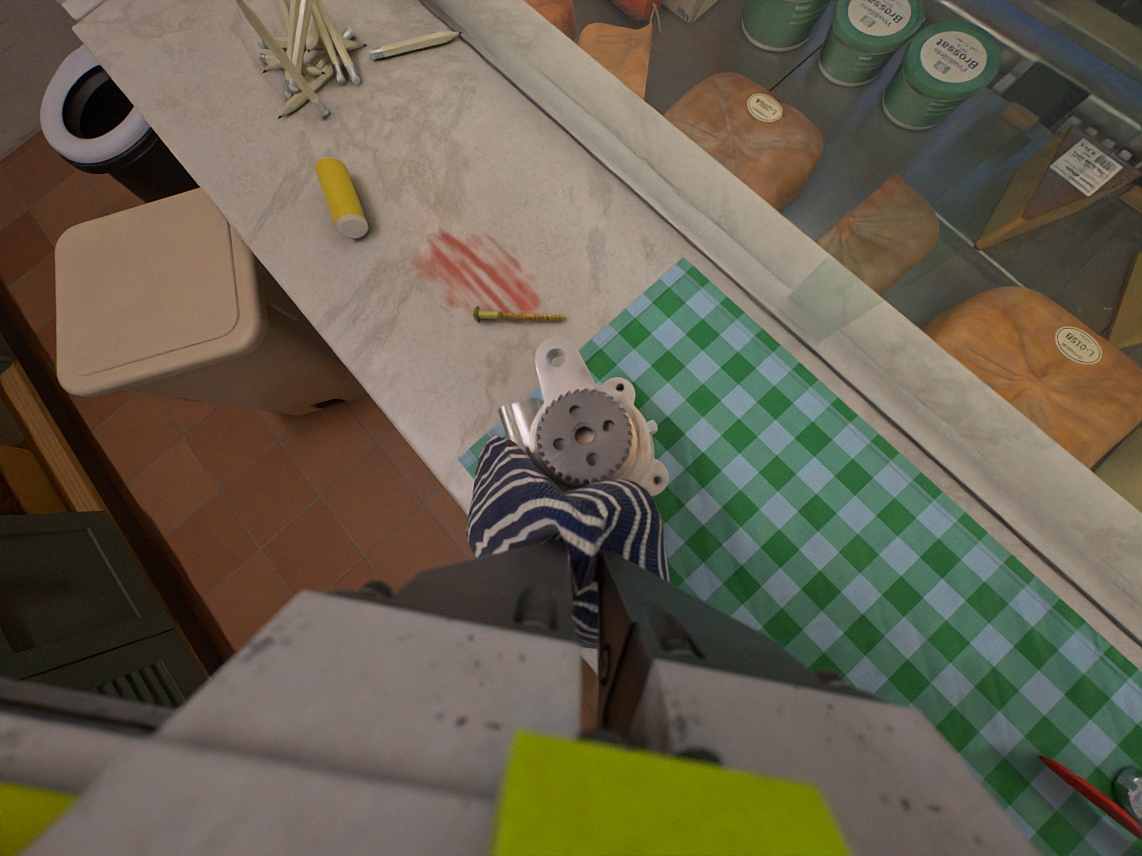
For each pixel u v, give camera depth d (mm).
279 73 354
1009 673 234
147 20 377
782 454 265
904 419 259
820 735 50
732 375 276
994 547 246
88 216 1468
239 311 746
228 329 737
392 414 292
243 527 1222
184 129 352
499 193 316
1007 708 231
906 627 242
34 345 1393
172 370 748
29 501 1078
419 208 319
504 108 329
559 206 310
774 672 63
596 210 307
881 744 51
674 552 260
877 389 264
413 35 349
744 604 251
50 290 1426
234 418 1286
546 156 318
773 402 271
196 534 1231
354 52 351
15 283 1443
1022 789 224
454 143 327
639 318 289
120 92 1158
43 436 1194
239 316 744
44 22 1390
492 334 296
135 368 743
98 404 1334
